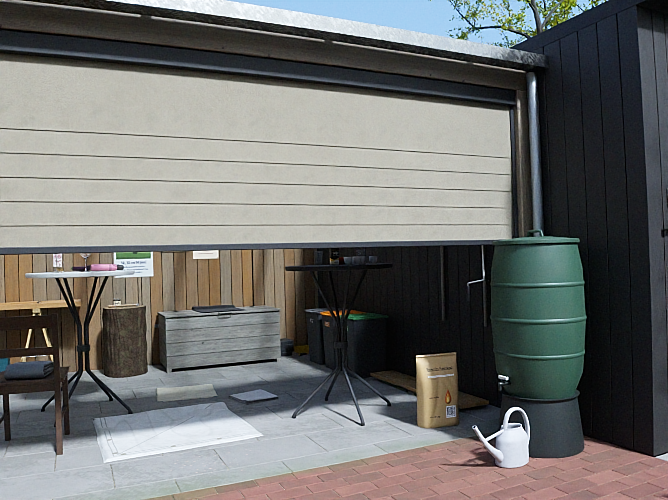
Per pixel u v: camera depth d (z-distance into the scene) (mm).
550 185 3695
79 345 4305
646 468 2871
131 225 2793
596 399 3381
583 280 3263
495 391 4220
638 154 3095
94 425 3980
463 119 3644
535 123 3710
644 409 3083
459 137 3626
